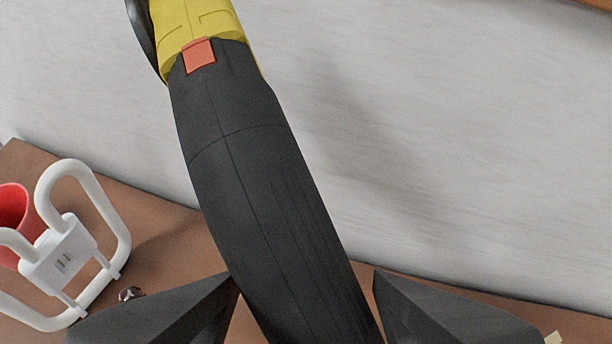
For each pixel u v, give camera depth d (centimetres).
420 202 36.3
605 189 26.3
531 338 6.4
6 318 37.5
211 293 10.7
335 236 12.3
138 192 52.1
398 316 10.9
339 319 11.3
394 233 41.6
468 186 32.4
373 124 31.1
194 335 9.2
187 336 8.7
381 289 12.8
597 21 17.8
